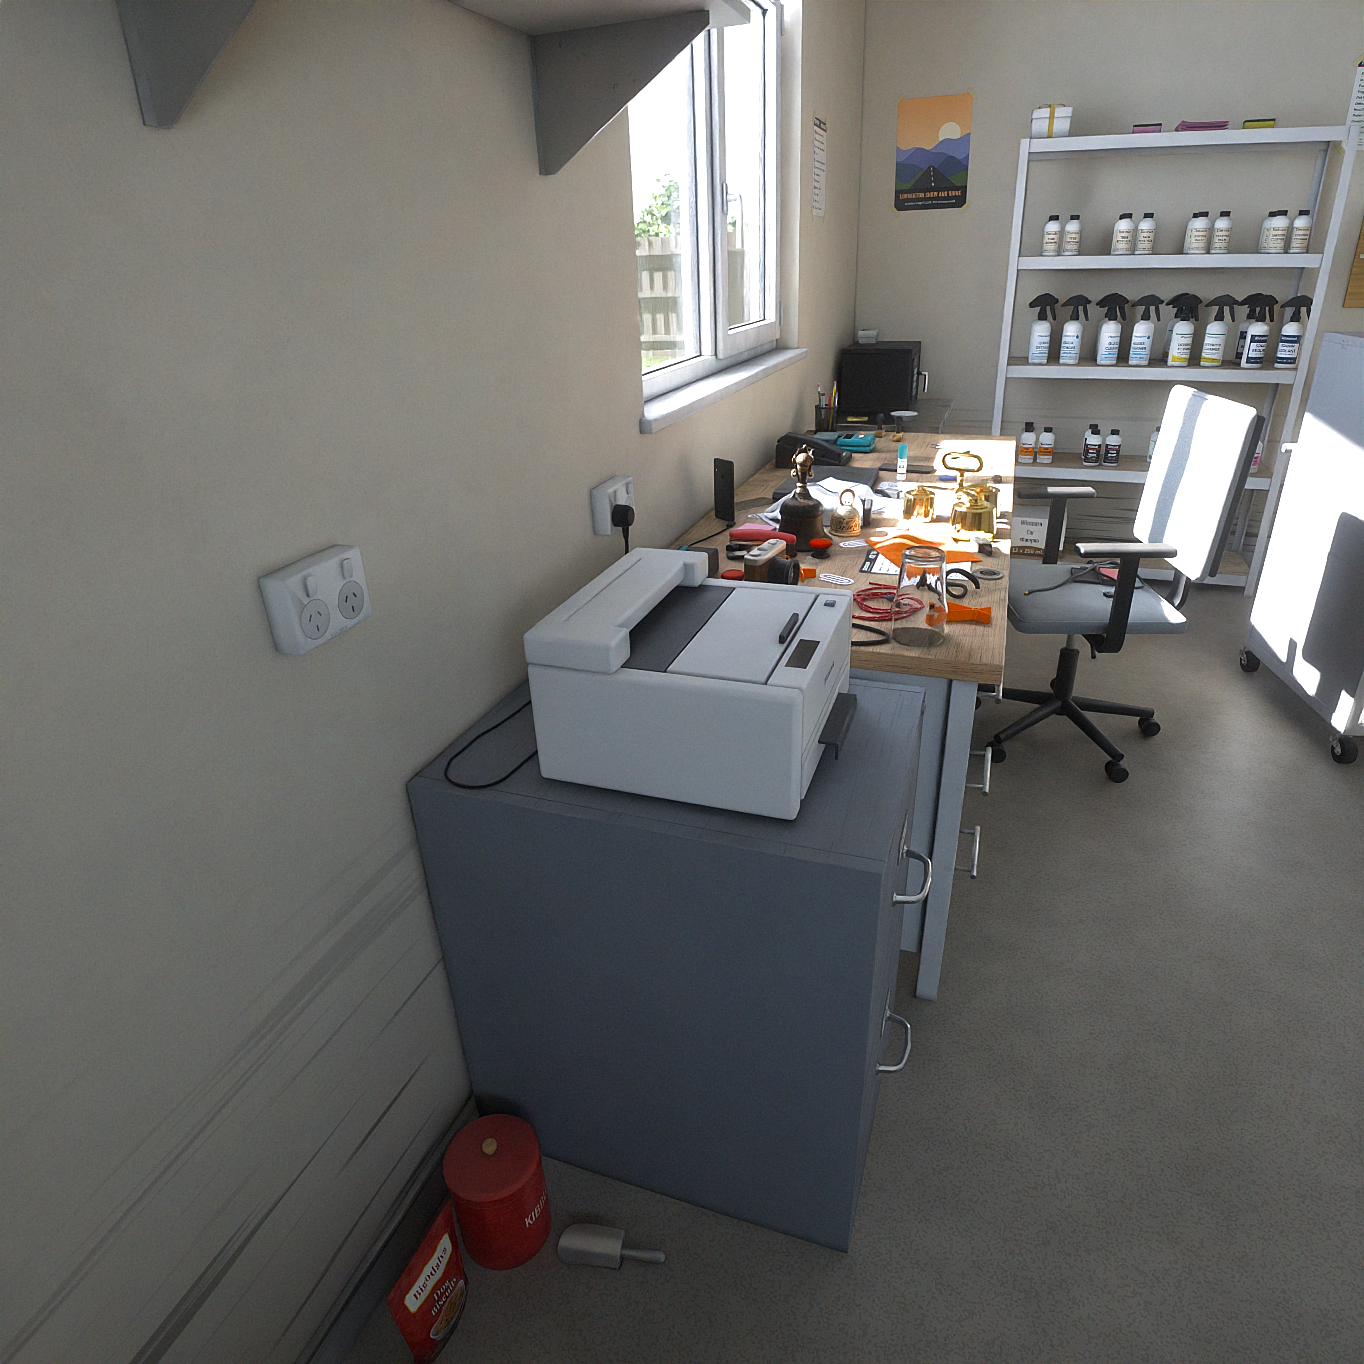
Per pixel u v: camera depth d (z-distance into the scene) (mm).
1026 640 3192
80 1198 755
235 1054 919
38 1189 716
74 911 726
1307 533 2530
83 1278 764
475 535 1245
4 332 619
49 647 682
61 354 661
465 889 1189
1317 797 2220
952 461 2600
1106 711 2521
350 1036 1103
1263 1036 1555
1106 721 2629
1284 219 2985
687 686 992
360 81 920
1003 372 3460
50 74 621
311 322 903
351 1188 1137
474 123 1120
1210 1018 1600
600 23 1170
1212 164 3216
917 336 3845
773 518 2066
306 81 851
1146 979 1696
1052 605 2254
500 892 1167
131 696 757
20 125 607
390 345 1024
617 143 1511
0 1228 685
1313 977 1674
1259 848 2045
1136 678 2879
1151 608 2232
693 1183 1300
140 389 729
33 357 641
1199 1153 1357
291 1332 1048
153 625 770
